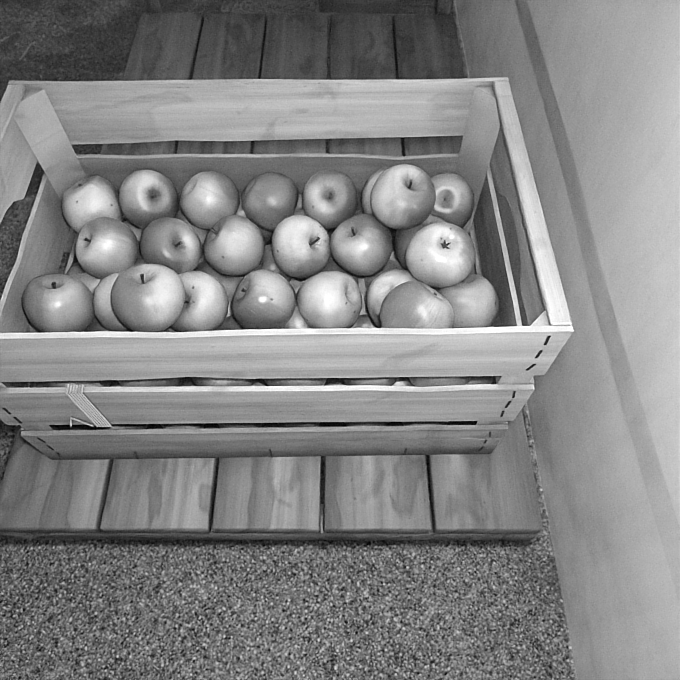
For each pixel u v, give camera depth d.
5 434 0.963
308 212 0.653
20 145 0.594
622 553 0.674
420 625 0.820
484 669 0.793
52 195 0.661
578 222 0.793
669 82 0.579
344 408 0.551
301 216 0.621
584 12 0.784
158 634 0.813
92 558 0.865
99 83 0.584
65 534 0.646
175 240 0.614
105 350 0.450
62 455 0.649
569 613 0.813
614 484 0.691
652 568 0.610
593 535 0.749
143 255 0.616
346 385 0.521
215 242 0.604
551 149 0.906
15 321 0.580
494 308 0.578
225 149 0.922
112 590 0.842
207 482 0.649
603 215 0.721
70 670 0.791
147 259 0.609
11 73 1.448
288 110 0.613
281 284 0.576
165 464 0.660
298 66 1.031
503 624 0.822
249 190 0.648
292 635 0.813
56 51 1.494
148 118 0.619
